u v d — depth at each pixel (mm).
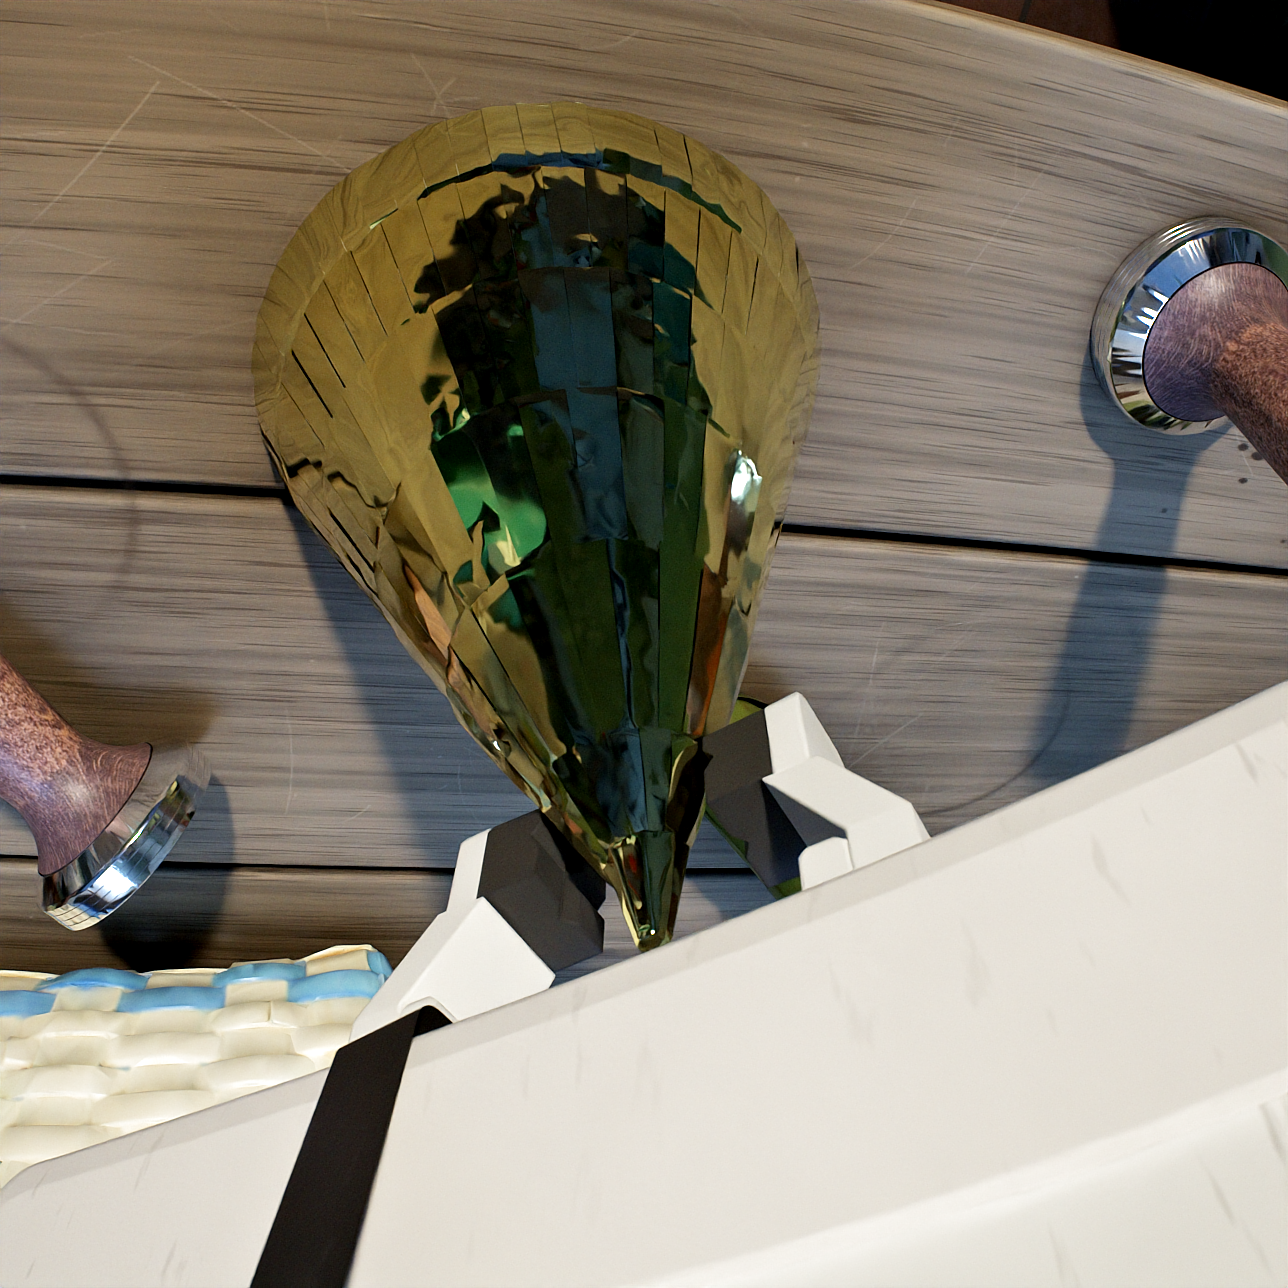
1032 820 101
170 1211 116
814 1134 86
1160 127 241
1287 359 230
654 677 156
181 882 338
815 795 132
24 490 251
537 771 156
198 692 295
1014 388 280
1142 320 258
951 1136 80
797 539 299
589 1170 94
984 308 264
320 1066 311
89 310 227
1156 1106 73
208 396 245
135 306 229
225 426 250
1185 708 369
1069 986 85
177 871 336
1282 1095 71
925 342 268
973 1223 76
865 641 324
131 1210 119
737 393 199
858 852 120
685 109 225
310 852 339
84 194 212
